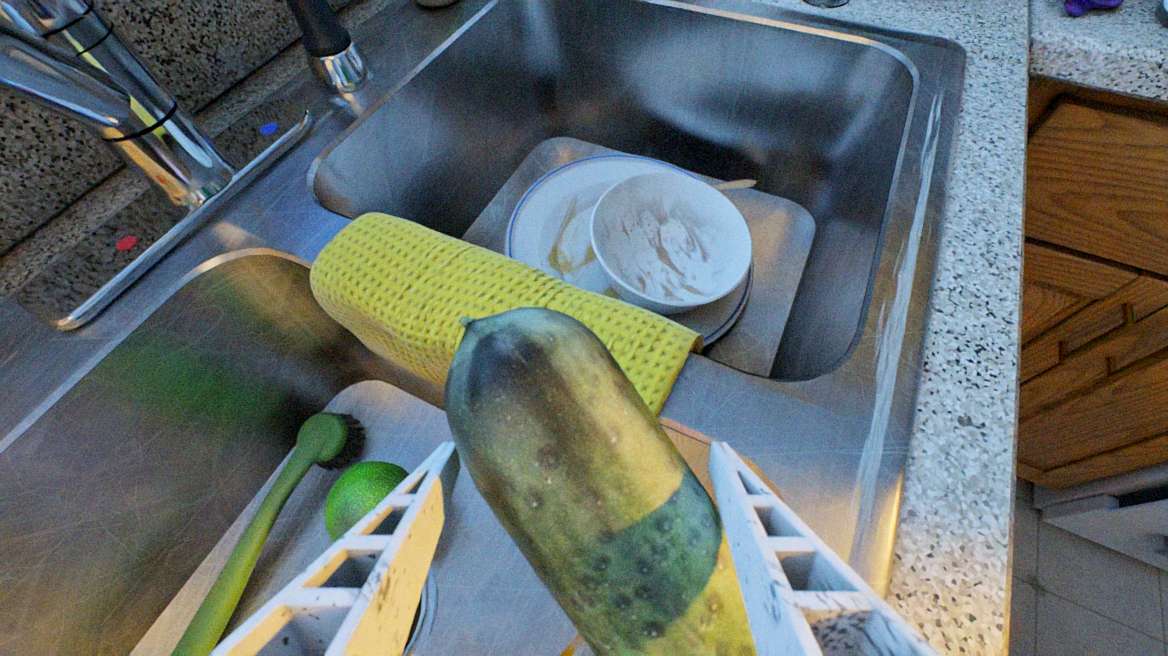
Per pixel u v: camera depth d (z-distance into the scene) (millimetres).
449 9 448
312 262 292
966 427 223
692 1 435
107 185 344
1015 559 980
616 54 500
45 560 274
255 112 359
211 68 379
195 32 360
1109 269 541
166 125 276
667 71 489
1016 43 383
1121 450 760
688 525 119
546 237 484
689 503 122
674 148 559
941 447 219
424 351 263
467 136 487
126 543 314
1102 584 949
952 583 191
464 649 336
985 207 293
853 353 244
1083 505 889
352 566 100
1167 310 547
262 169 335
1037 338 666
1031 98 464
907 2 423
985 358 241
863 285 275
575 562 114
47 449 257
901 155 319
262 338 353
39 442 253
